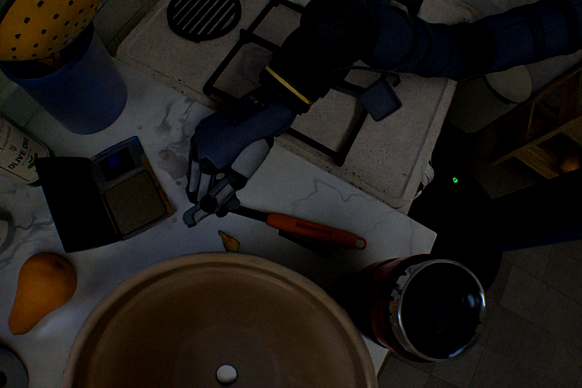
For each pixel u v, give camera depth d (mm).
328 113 536
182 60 531
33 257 338
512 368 1280
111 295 274
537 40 411
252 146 310
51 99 335
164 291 322
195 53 537
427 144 540
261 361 383
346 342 306
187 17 536
